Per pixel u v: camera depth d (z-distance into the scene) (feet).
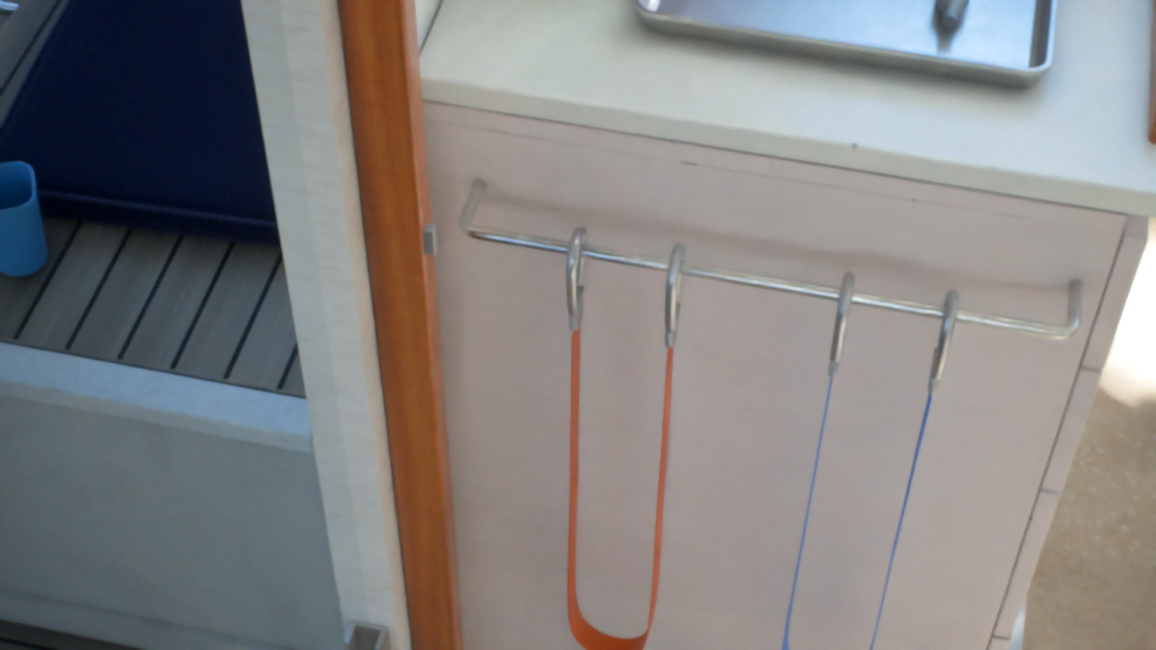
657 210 4.621
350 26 3.845
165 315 5.833
